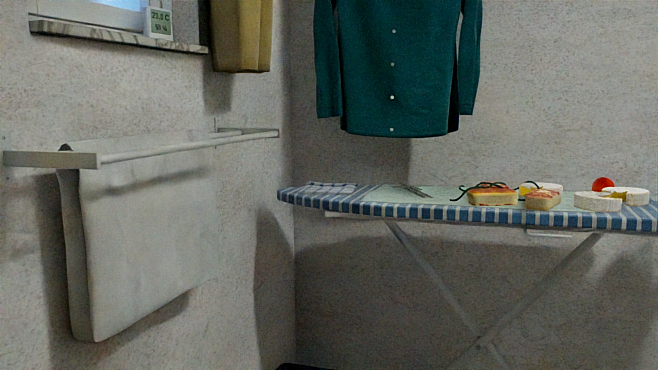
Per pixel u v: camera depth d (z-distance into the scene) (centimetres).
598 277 166.3
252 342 166.9
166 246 106.5
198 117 133.4
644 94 155.5
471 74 154.1
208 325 141.6
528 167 168.1
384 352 191.5
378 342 191.6
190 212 113.9
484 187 140.9
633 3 153.1
